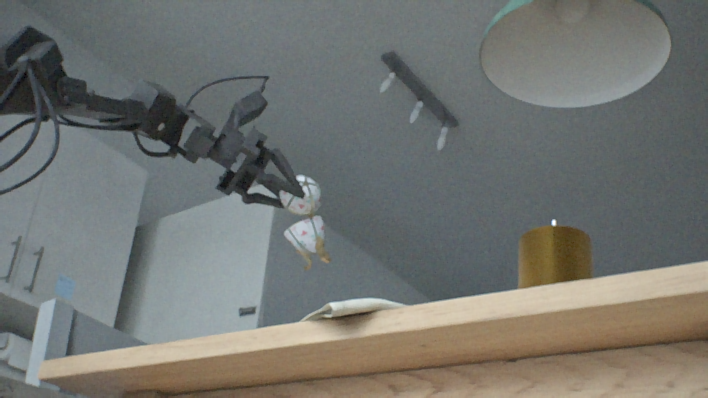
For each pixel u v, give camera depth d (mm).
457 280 5724
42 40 911
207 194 4310
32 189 3040
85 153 3272
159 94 1124
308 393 841
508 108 3925
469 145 4232
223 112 4167
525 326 665
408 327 698
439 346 724
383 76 3794
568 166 4324
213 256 3268
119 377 903
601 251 5145
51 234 3071
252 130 1183
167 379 894
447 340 709
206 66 3846
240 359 808
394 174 4551
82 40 3757
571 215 4779
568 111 3904
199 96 4063
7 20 3493
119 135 3888
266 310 4525
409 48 3605
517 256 5311
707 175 4282
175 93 4058
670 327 640
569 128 4024
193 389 920
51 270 3042
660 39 1484
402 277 5762
